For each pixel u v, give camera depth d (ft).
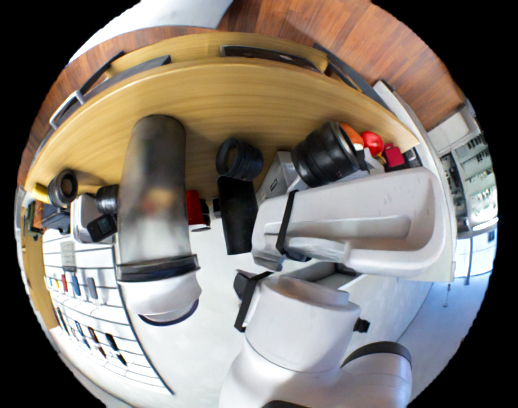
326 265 2.120
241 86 0.398
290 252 0.449
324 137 0.376
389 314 2.227
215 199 1.588
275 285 0.334
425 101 1.389
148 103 0.335
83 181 0.499
